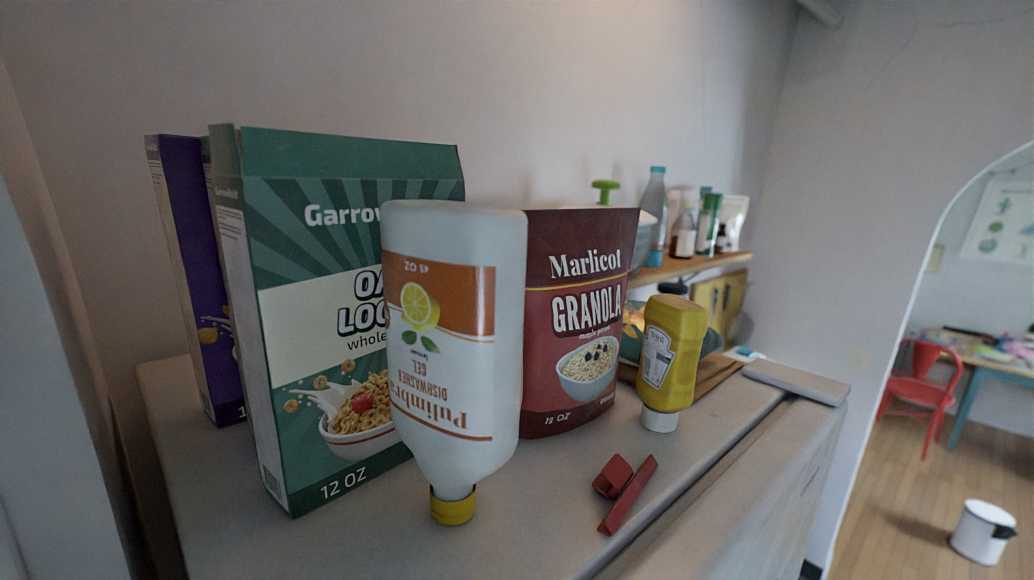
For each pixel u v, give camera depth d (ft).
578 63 3.600
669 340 1.503
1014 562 8.262
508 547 1.104
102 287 1.976
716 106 5.332
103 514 1.033
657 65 4.329
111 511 1.041
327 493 1.207
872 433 12.097
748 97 5.855
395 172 1.144
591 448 1.520
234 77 2.101
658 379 1.572
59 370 0.920
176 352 2.218
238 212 0.924
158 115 1.958
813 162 6.400
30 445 0.923
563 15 3.368
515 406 1.014
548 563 1.064
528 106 3.359
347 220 1.070
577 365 1.500
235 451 1.419
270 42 2.163
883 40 5.669
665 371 1.537
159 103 1.951
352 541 1.100
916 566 7.981
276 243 0.960
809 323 6.820
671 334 1.491
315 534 1.116
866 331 6.322
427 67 2.736
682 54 4.572
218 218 1.017
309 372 1.085
